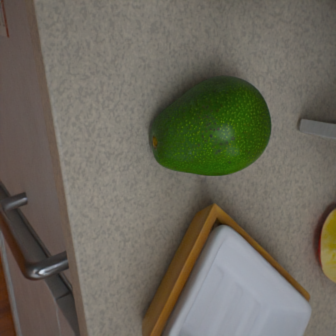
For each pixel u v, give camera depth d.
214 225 0.359
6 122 0.695
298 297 0.385
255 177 0.413
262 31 0.398
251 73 0.398
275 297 0.393
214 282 0.374
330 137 0.389
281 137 0.421
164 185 0.373
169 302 0.344
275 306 0.404
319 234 0.456
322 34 0.428
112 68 0.342
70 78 0.329
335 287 0.475
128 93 0.350
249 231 0.417
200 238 0.350
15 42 0.521
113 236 0.358
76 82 0.331
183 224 0.385
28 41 0.462
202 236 0.351
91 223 0.349
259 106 0.336
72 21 0.325
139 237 0.368
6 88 0.635
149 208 0.369
